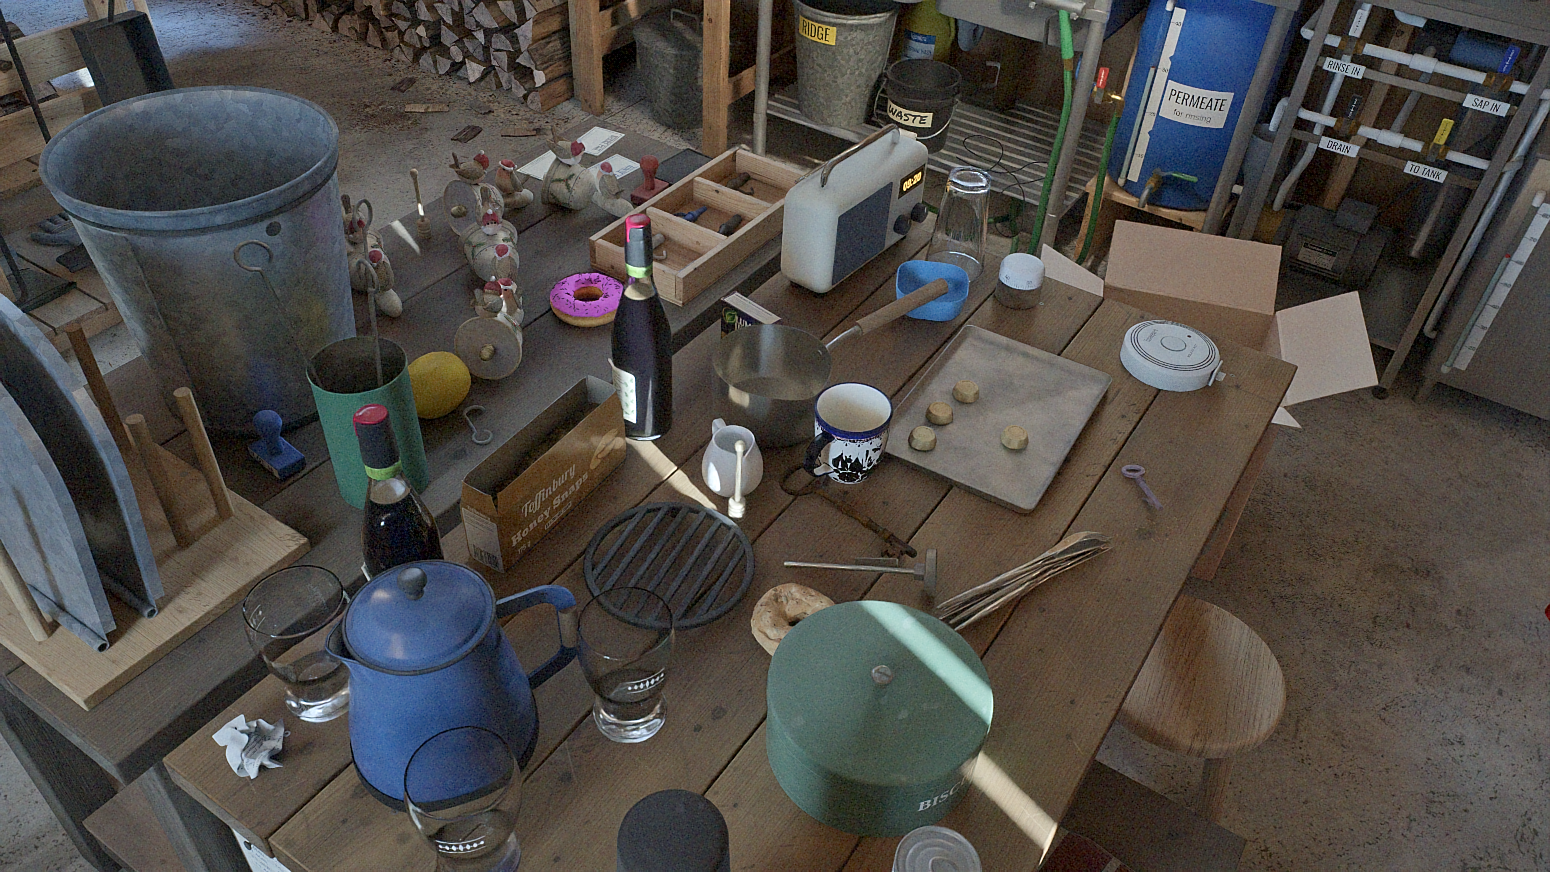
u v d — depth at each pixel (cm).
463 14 372.2
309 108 135.2
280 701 107.7
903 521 130.0
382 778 97.4
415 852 97.2
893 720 99.1
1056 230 301.4
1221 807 155.6
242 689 115.4
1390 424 269.5
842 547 126.5
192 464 135.0
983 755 107.4
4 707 144.1
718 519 126.2
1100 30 265.9
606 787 102.7
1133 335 154.4
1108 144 280.4
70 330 122.1
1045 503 133.5
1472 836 188.9
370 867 96.0
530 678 105.5
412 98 368.8
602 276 163.2
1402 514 246.4
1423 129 303.8
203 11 411.0
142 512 126.3
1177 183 290.1
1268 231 286.0
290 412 138.9
